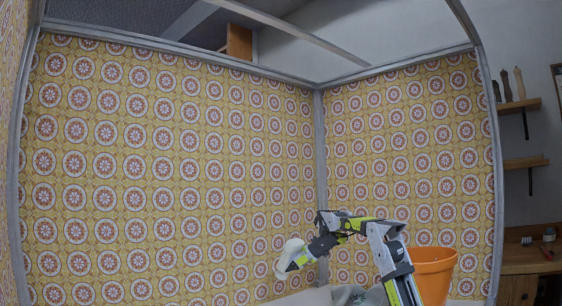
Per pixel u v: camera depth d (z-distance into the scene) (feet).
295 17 8.881
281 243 4.515
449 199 3.597
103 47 3.057
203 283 3.570
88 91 2.917
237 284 3.900
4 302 1.256
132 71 3.296
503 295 2.984
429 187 3.840
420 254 3.300
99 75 3.014
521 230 4.065
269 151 4.576
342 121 5.038
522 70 4.254
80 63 2.860
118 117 3.142
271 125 4.664
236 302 3.842
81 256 2.638
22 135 2.360
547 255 2.710
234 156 4.150
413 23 6.093
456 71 3.597
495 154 3.051
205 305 3.529
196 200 3.688
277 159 4.663
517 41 4.284
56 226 2.510
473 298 3.078
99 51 3.022
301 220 4.853
